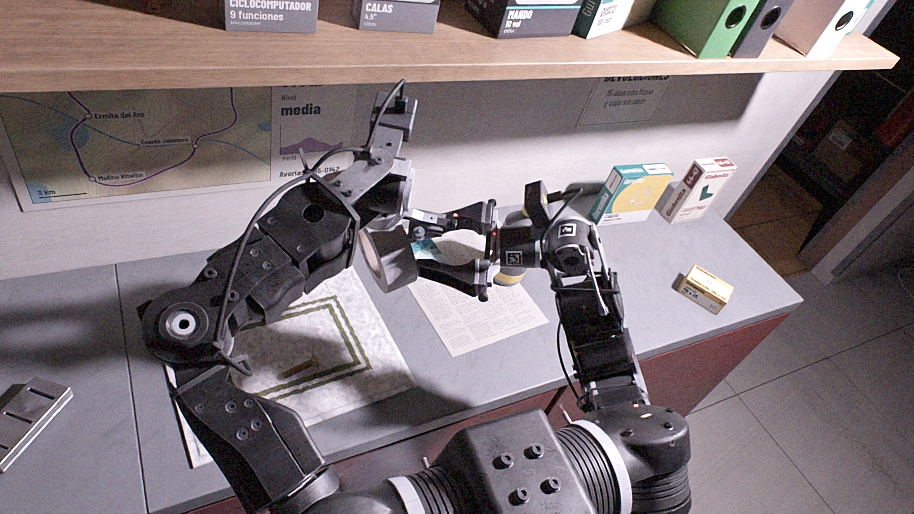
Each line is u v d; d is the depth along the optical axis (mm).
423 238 684
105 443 742
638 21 861
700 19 807
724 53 840
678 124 1337
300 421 460
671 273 1247
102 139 779
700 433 2098
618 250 1259
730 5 772
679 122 1333
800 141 3369
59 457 718
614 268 1214
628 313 1131
